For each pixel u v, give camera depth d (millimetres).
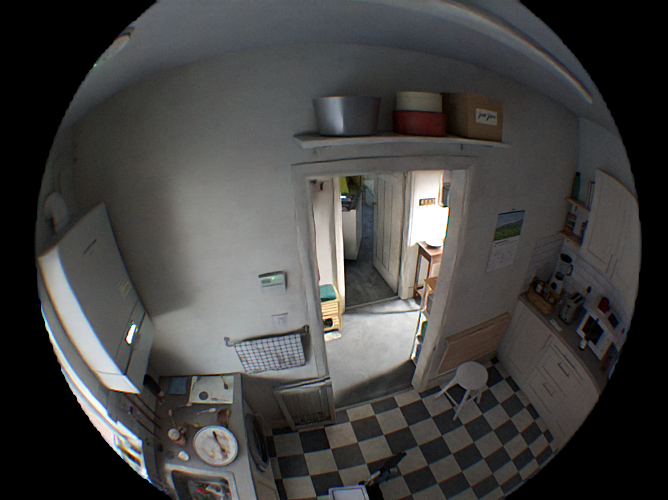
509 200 1428
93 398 549
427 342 1930
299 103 928
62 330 496
